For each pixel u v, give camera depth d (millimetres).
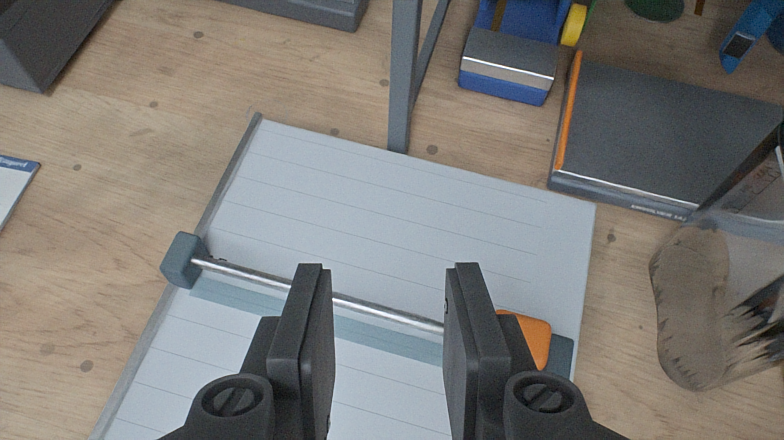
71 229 556
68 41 630
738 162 590
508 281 525
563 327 508
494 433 91
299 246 533
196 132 615
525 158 617
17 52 567
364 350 490
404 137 574
